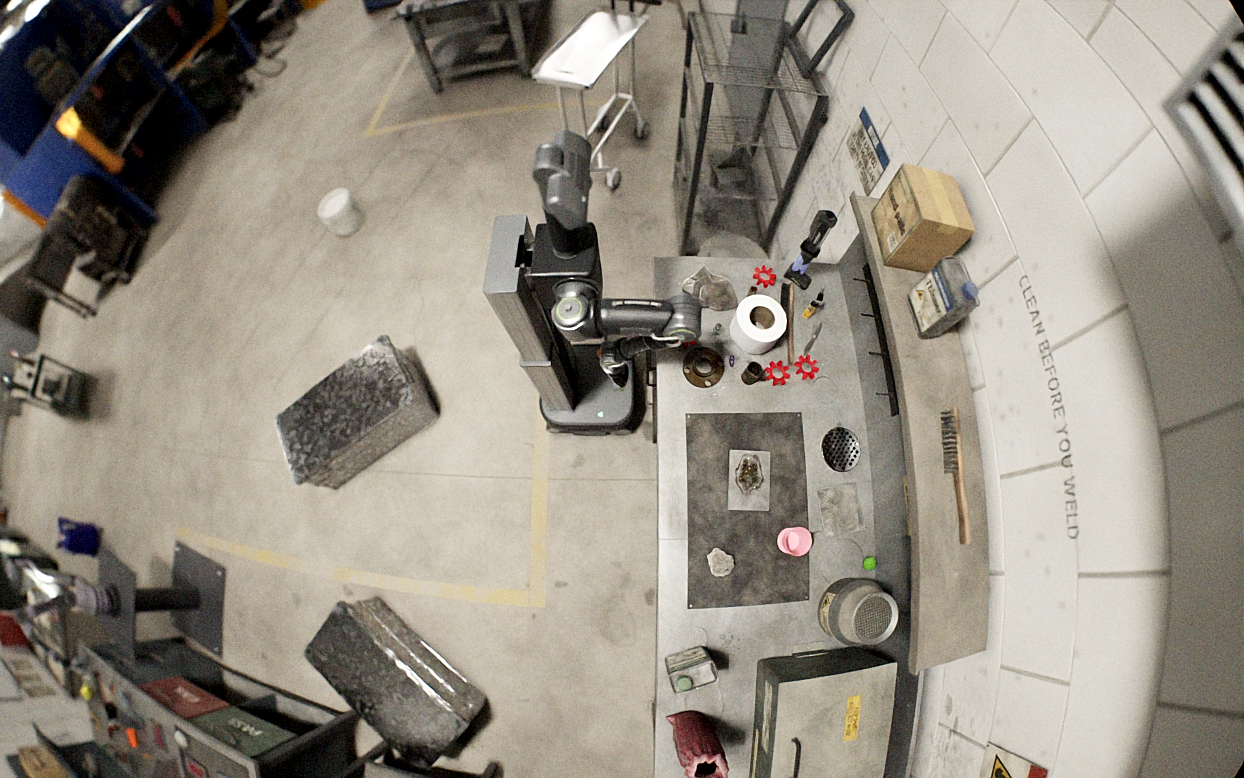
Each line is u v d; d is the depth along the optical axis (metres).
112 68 1.932
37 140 1.327
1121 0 0.175
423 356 2.383
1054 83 0.401
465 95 3.067
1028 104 0.484
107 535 2.097
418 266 2.563
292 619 1.962
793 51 1.345
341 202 2.516
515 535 2.088
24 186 1.605
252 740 1.135
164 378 2.475
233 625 1.936
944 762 0.636
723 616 1.133
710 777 0.765
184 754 0.927
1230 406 0.181
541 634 1.943
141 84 2.412
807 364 1.333
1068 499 0.497
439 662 1.860
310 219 2.777
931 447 0.773
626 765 1.720
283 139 3.166
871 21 0.929
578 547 2.061
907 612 0.930
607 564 2.033
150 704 0.988
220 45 3.380
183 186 3.208
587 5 3.478
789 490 1.222
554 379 1.583
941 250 0.795
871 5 0.895
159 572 2.022
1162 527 0.284
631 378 2.034
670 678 0.951
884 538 1.106
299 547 2.088
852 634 0.981
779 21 1.615
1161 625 0.239
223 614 1.955
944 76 0.706
